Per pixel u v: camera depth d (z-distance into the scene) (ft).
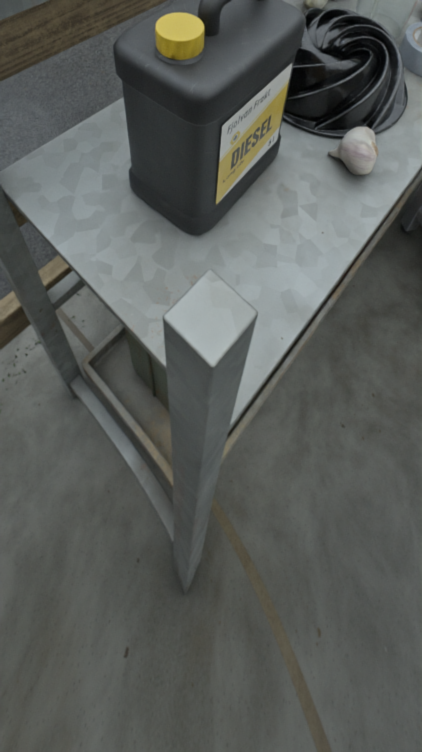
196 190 1.666
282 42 1.582
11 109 5.534
